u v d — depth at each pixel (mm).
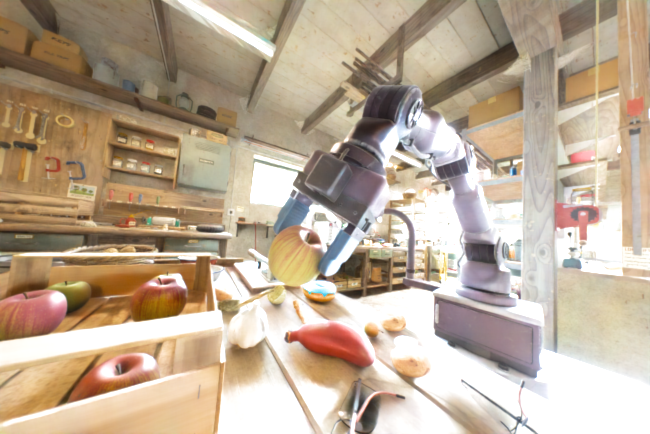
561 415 200
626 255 1060
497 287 465
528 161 1267
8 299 231
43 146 1580
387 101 185
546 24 1103
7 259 876
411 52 1726
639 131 1050
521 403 211
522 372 405
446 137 302
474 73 1772
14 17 1525
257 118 2604
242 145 2493
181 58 1982
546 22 1094
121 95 1752
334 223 2548
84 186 1704
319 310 417
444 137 296
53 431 98
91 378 138
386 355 277
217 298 405
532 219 1227
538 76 1264
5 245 1124
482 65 1724
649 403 407
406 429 172
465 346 481
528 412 200
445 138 302
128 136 1890
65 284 320
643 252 1020
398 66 1466
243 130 2501
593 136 1716
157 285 310
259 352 262
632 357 1030
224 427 162
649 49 1492
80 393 131
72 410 101
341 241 178
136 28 1703
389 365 257
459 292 518
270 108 2696
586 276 1174
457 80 1891
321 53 1804
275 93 2387
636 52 1092
